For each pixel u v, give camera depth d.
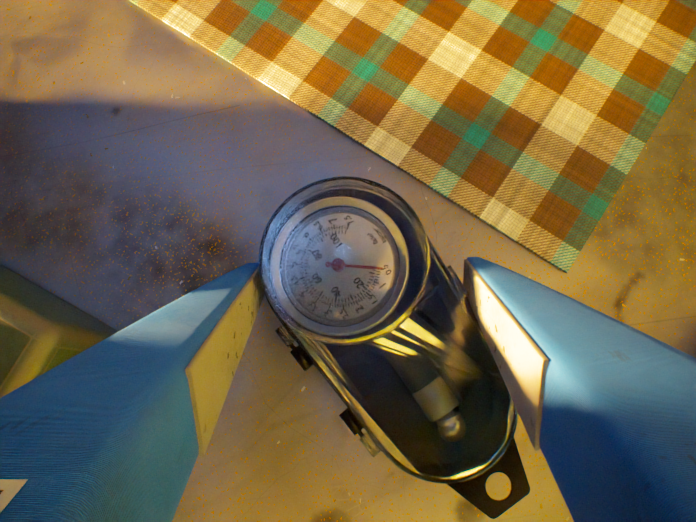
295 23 0.236
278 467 0.192
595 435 0.086
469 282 0.181
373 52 0.231
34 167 0.225
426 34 0.233
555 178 0.214
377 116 0.224
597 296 0.204
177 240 0.215
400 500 0.188
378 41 0.233
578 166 0.215
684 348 0.198
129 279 0.211
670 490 0.068
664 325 0.200
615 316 0.202
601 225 0.211
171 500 0.099
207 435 0.120
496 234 0.211
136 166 0.224
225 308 0.145
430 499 0.188
